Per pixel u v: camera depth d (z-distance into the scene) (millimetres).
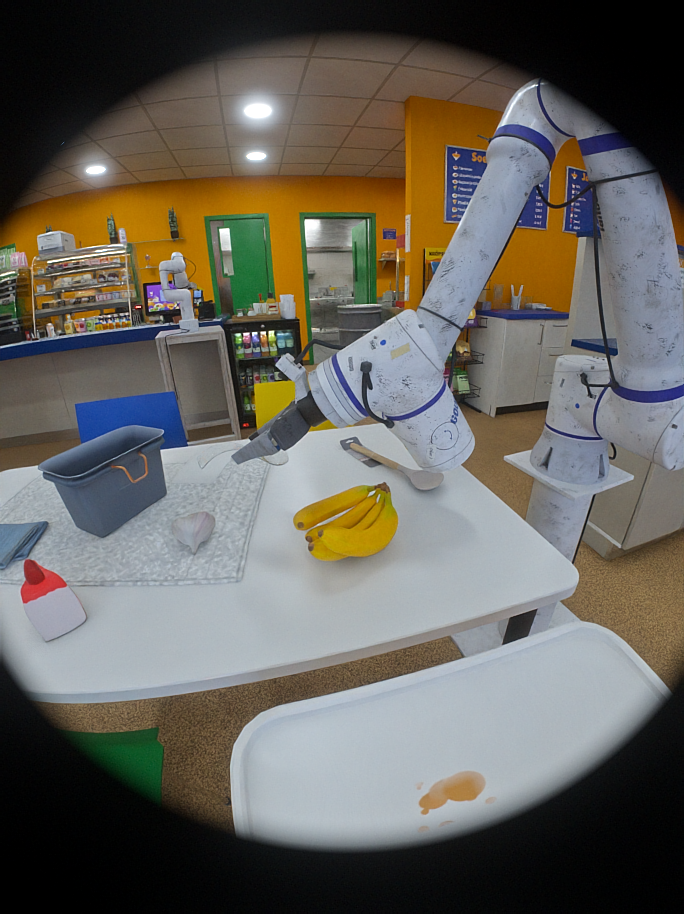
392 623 442
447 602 468
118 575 519
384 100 2534
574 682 339
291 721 323
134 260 3103
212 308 3201
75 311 2786
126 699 364
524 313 2860
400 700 341
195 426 2870
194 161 3645
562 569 508
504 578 501
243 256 4780
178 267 2274
